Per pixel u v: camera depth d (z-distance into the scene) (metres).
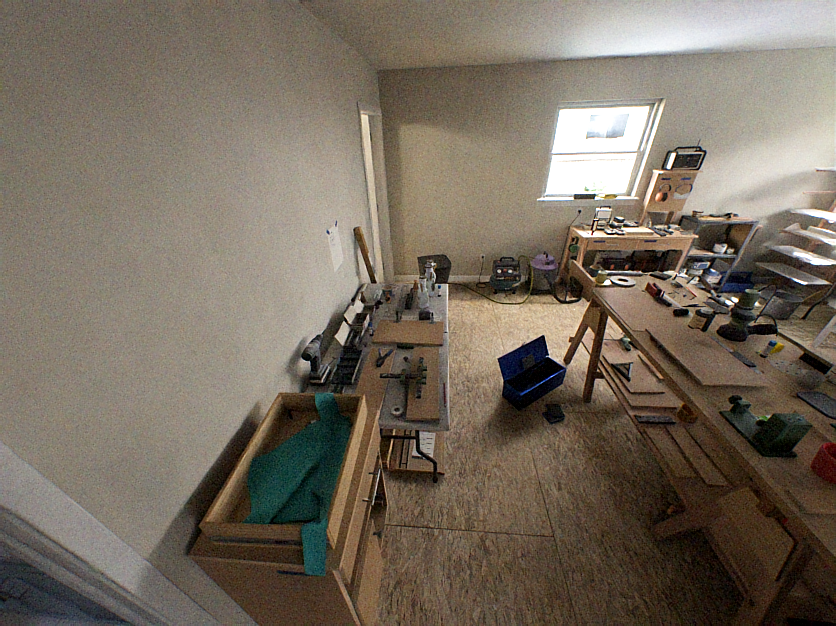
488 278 4.368
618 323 1.861
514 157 3.546
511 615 1.375
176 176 0.835
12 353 0.522
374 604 1.285
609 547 1.584
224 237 1.021
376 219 3.933
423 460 1.993
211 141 0.957
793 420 1.024
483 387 2.592
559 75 3.123
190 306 0.888
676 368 1.474
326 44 1.855
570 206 3.782
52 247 0.573
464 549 1.596
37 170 0.550
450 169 3.666
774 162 3.375
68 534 0.593
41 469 0.562
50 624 1.396
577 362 2.829
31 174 0.542
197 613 0.915
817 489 0.976
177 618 0.845
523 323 3.420
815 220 3.651
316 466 1.036
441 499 1.816
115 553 0.680
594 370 2.313
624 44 2.526
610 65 3.051
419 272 4.192
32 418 0.549
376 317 2.198
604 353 2.431
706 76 3.039
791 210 3.501
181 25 0.842
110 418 0.678
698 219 3.532
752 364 1.453
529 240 4.046
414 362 1.698
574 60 3.052
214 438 0.991
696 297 2.063
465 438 2.170
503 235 4.038
